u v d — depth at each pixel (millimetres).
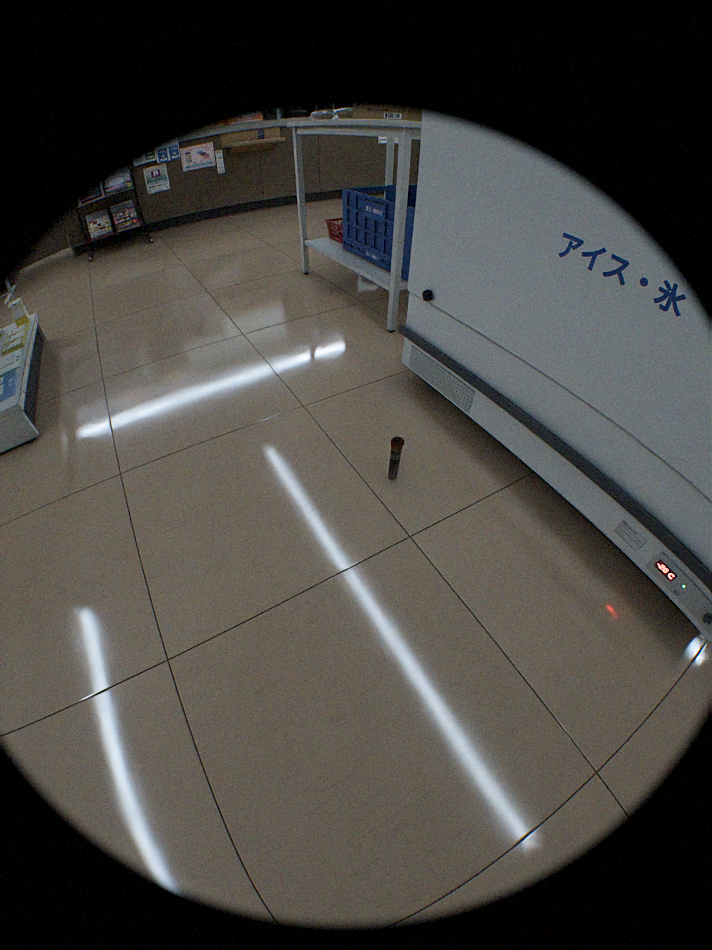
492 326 837
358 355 1376
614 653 695
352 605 772
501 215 674
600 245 538
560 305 664
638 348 569
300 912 453
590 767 572
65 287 2062
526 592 785
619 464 707
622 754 578
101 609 764
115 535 884
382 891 476
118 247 2555
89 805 534
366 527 893
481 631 734
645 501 685
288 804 557
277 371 1314
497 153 594
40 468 1036
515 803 548
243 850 512
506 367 867
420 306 1038
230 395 1229
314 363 1344
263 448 1067
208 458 1044
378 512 921
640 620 735
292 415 1158
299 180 1537
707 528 582
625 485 713
